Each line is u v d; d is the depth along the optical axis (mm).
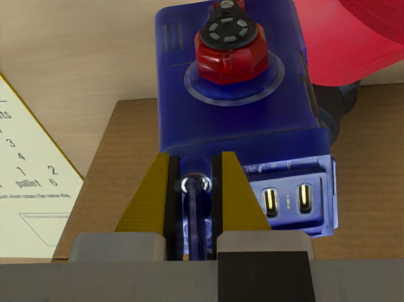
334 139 528
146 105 668
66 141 751
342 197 543
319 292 115
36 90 703
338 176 555
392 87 587
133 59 641
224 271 117
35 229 890
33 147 767
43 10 624
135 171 625
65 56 659
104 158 646
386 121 569
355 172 552
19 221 885
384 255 505
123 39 626
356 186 544
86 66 662
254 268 117
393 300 113
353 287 115
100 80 671
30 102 719
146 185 159
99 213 612
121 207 607
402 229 512
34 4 622
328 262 120
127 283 117
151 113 660
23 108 723
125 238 139
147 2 590
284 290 113
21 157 786
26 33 650
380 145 558
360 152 561
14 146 774
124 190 617
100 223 605
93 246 137
